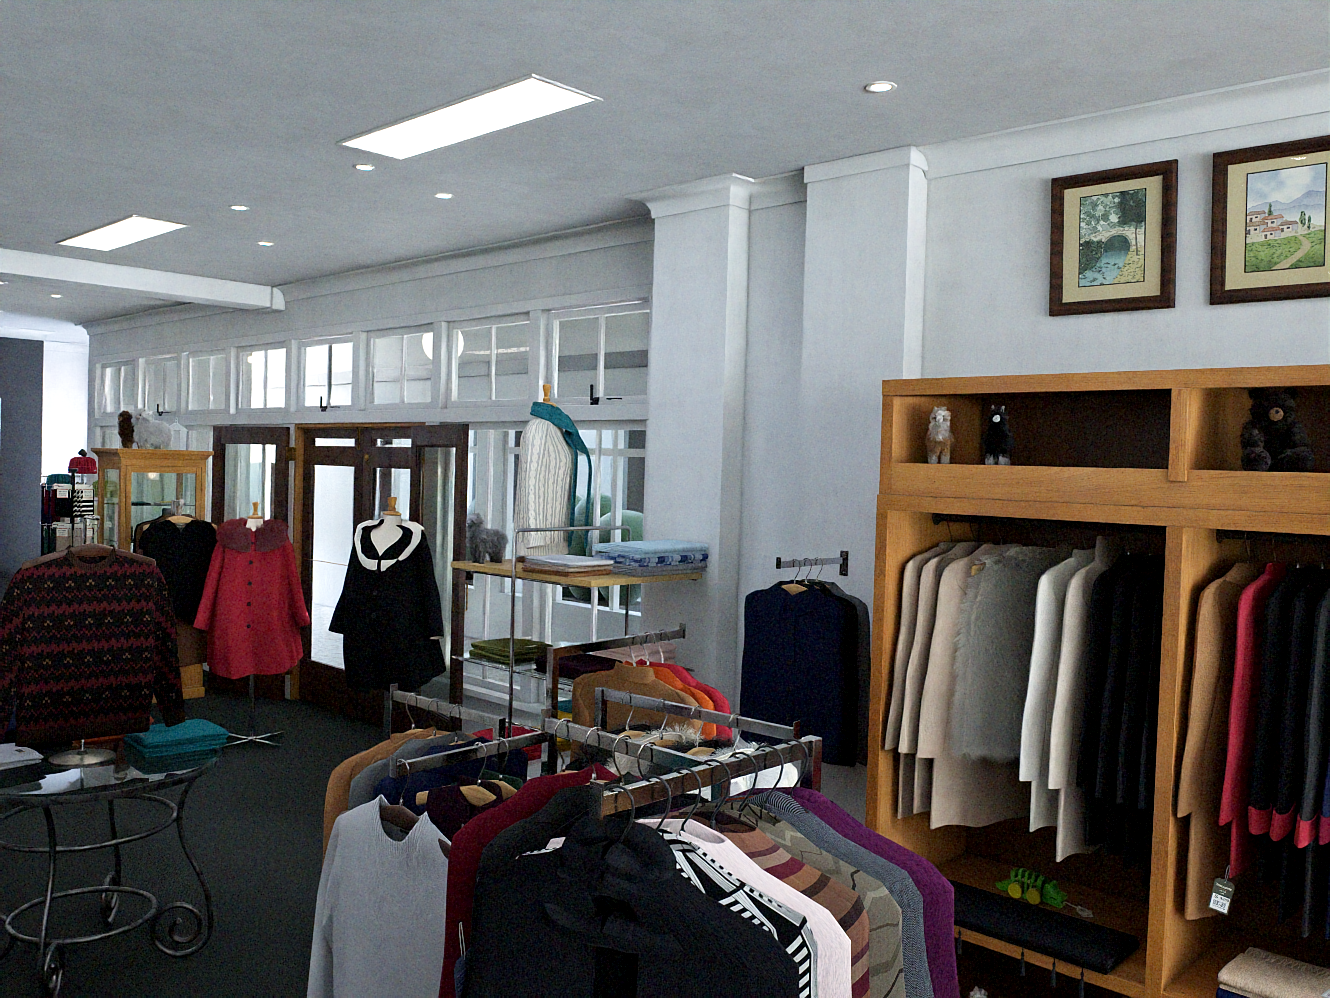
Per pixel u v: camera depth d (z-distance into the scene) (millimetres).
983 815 3493
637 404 5619
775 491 4782
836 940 1295
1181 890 2950
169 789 5871
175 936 3911
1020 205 4009
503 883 1376
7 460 11441
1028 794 3586
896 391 3428
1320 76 3268
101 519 7952
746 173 4644
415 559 6048
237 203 5457
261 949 4005
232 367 8797
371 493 7491
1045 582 3162
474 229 5934
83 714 3707
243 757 6544
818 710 4053
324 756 6627
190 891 4512
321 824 5399
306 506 8089
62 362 12885
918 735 3430
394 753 2695
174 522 6778
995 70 3363
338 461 7779
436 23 3128
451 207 5428
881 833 3493
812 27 3081
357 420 7459
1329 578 2830
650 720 2932
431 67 3484
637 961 1326
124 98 3858
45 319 10597
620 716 3001
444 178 4868
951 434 3428
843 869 1405
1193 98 3509
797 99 3690
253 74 3586
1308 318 3362
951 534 3739
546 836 1738
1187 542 2866
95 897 4412
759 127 4009
